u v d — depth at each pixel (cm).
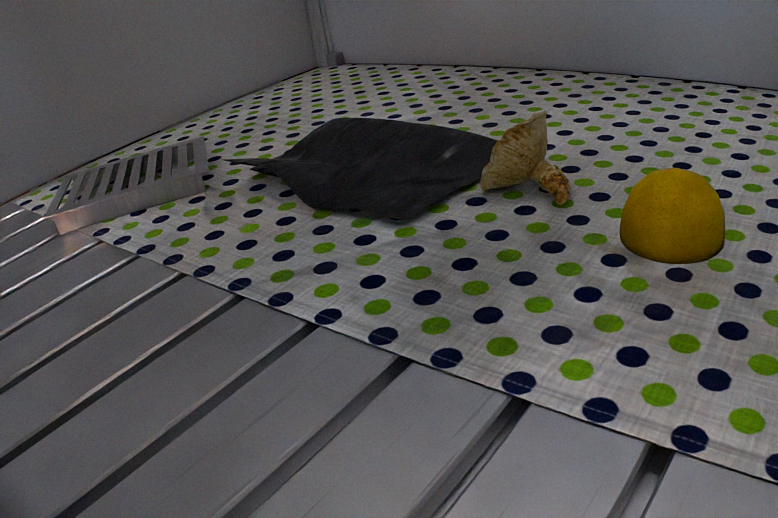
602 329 26.4
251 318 31.5
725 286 27.6
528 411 23.0
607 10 60.3
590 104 54.3
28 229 48.6
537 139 37.0
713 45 55.2
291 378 26.8
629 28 59.8
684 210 28.9
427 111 58.7
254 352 28.9
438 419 23.4
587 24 62.5
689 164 40.2
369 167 44.7
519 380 24.4
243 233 40.4
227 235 40.5
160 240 41.6
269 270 35.4
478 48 72.3
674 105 51.6
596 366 24.4
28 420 26.3
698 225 28.9
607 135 46.9
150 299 34.8
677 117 48.8
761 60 52.8
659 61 59.6
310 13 83.1
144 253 40.1
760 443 19.3
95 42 60.8
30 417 26.5
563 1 62.8
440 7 72.5
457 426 22.9
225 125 65.9
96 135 63.6
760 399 21.1
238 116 68.5
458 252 34.1
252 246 38.5
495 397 24.0
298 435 23.6
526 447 21.4
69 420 26.0
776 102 49.8
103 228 45.4
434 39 75.4
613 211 35.7
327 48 86.0
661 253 29.9
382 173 44.0
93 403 26.9
